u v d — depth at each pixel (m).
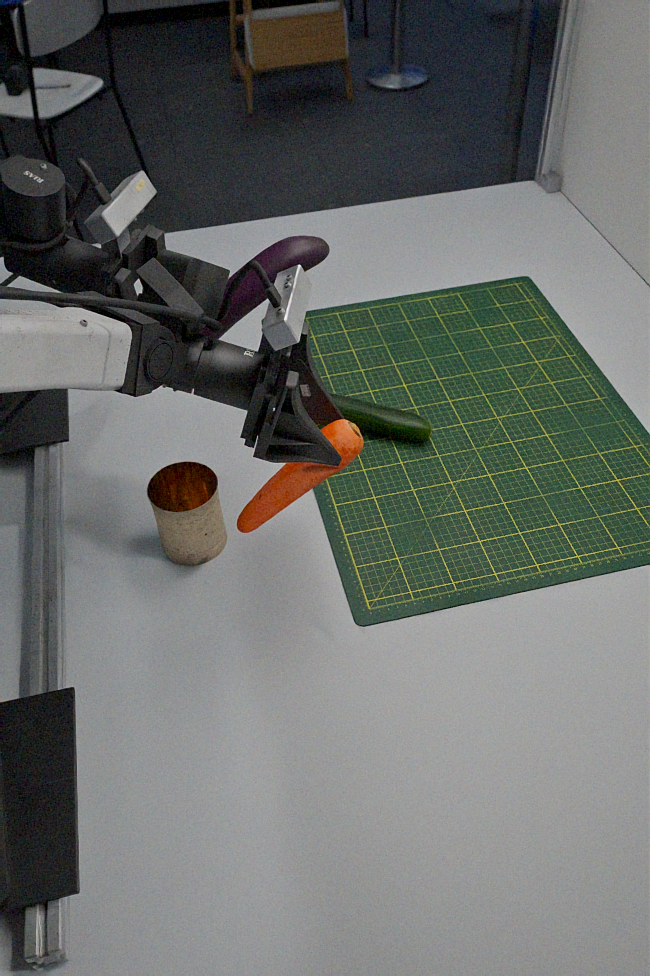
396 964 0.666
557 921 0.684
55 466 1.041
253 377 0.762
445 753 0.790
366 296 1.339
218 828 0.747
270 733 0.810
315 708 0.828
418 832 0.739
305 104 3.943
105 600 0.930
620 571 0.934
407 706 0.826
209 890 0.710
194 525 0.915
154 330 0.684
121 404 1.169
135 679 0.858
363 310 1.307
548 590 0.919
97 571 0.960
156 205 3.284
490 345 1.232
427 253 1.426
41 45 2.642
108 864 0.728
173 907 0.702
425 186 3.321
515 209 1.523
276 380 0.775
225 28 4.755
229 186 3.377
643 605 0.901
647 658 0.855
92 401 1.176
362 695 0.836
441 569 0.942
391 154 3.535
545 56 4.278
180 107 3.969
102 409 1.163
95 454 1.099
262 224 1.515
